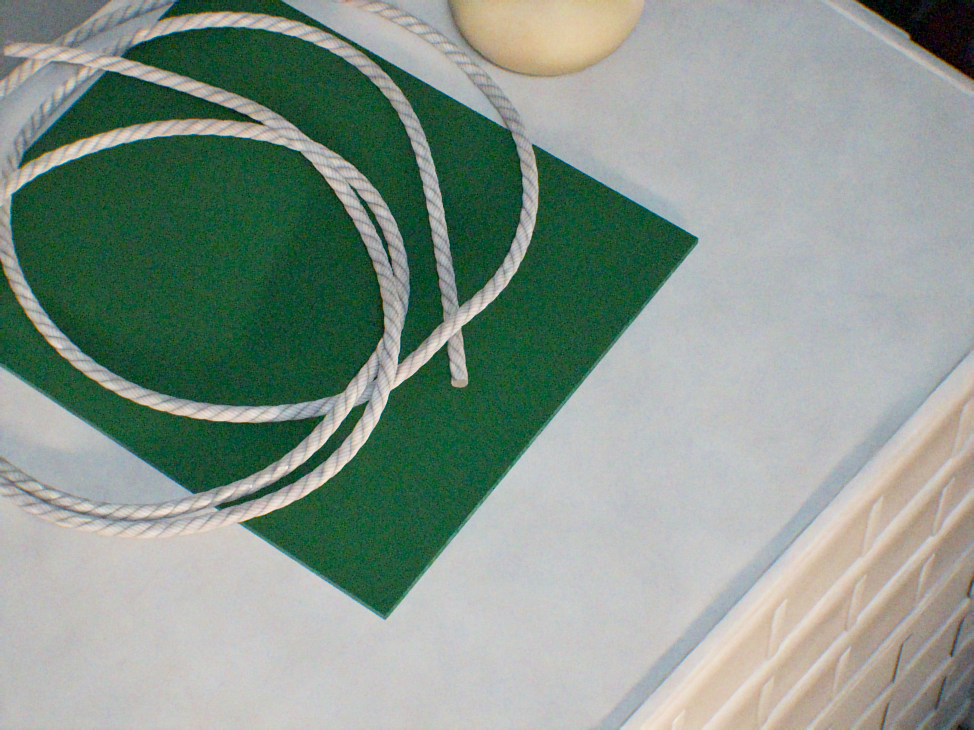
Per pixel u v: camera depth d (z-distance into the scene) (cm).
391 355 102.3
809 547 99.2
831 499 100.3
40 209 108.2
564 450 101.9
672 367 103.8
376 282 105.8
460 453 101.5
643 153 109.3
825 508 100.0
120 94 111.2
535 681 96.7
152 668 97.4
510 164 108.7
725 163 109.0
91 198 108.4
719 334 104.5
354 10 113.8
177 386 103.4
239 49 112.3
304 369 103.7
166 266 106.5
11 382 104.2
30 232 107.6
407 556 99.1
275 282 105.9
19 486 101.1
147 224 107.6
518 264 105.4
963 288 105.4
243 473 101.3
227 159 109.3
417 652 97.5
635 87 111.2
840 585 107.1
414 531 99.7
